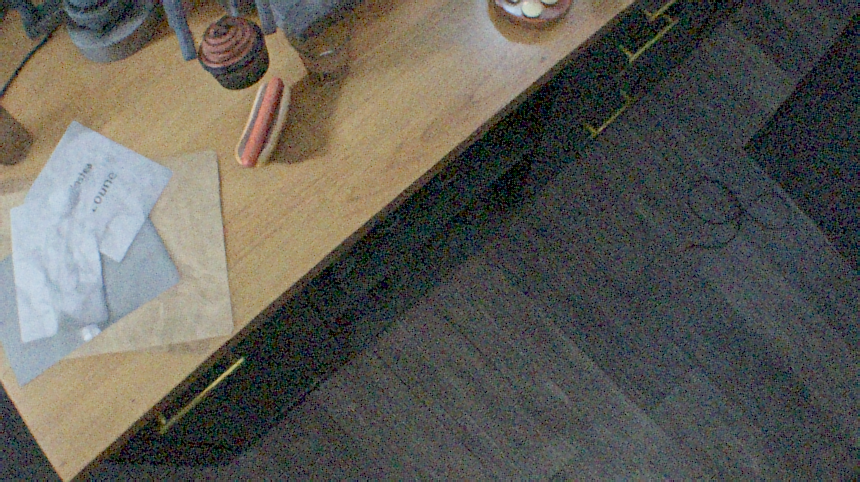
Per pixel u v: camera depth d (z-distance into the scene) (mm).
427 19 969
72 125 911
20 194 877
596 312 1811
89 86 933
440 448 1698
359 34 960
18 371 800
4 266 842
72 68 943
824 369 1762
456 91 933
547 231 1878
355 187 888
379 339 1781
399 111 923
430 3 978
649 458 1692
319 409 1723
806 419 1719
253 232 868
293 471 1672
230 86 623
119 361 813
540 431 1714
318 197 884
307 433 1703
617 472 1681
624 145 1961
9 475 1627
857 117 2009
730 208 1908
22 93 931
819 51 2095
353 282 1298
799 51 2090
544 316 1806
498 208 1770
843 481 1658
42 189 878
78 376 804
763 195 1919
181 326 826
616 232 1880
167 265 848
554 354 1775
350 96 929
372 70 942
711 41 2085
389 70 942
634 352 1779
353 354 1642
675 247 1869
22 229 859
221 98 926
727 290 1833
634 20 1201
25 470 1635
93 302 830
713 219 1897
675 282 1838
